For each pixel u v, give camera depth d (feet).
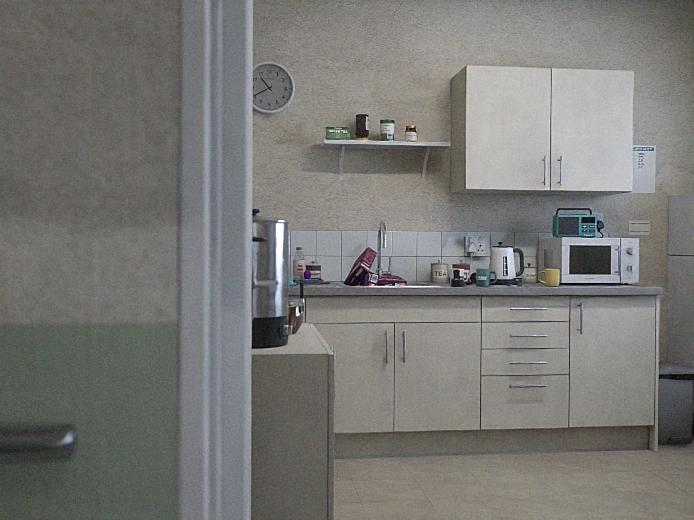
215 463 3.131
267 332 7.448
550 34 14.926
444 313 12.735
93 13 2.788
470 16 14.720
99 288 2.804
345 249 14.468
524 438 13.161
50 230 2.780
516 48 14.844
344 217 14.467
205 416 2.901
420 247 14.650
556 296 12.976
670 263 15.139
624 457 12.935
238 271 3.378
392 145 13.968
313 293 12.323
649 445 13.412
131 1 2.805
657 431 13.239
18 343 2.771
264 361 7.037
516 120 13.743
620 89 13.982
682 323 14.702
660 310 15.293
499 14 14.792
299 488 7.094
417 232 14.639
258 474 7.044
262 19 14.222
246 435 3.734
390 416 12.644
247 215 3.776
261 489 7.050
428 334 12.705
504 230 14.864
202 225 2.853
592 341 13.068
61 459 2.538
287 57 14.290
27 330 2.774
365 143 13.835
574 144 13.886
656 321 13.209
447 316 12.742
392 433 12.869
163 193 2.829
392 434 12.869
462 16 14.700
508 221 14.872
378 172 14.537
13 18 2.754
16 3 2.754
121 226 2.811
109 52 2.797
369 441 12.822
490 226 14.828
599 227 14.849
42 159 2.773
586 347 13.056
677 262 14.886
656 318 13.208
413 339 12.674
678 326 14.842
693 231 14.342
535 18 14.883
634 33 15.143
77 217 2.791
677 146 15.290
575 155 13.892
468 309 12.785
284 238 7.607
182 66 2.836
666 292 15.304
